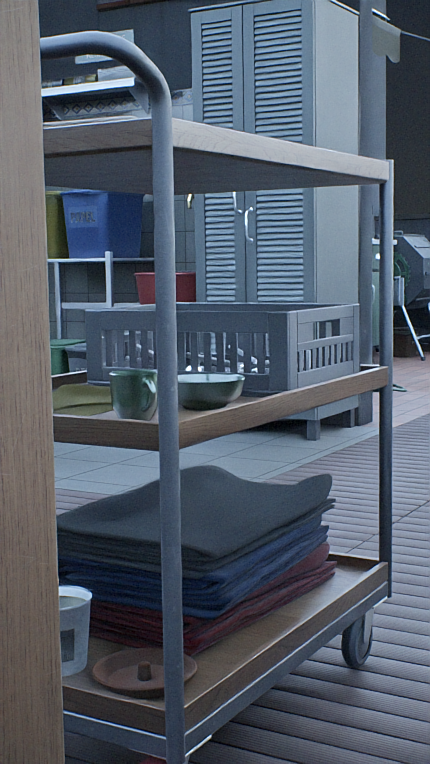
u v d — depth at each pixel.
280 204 4.264
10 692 0.764
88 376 1.839
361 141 4.564
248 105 4.285
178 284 4.642
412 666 1.925
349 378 1.736
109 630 1.633
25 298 0.760
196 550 1.528
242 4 4.253
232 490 1.922
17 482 0.761
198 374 1.629
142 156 1.317
